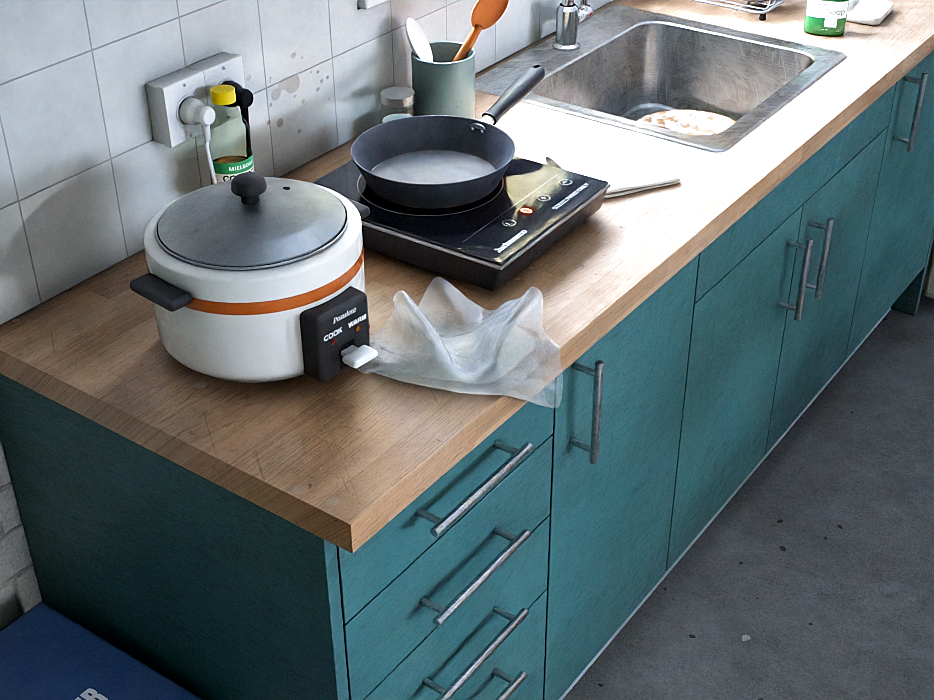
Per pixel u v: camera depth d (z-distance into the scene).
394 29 2.123
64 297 1.710
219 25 1.798
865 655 2.383
